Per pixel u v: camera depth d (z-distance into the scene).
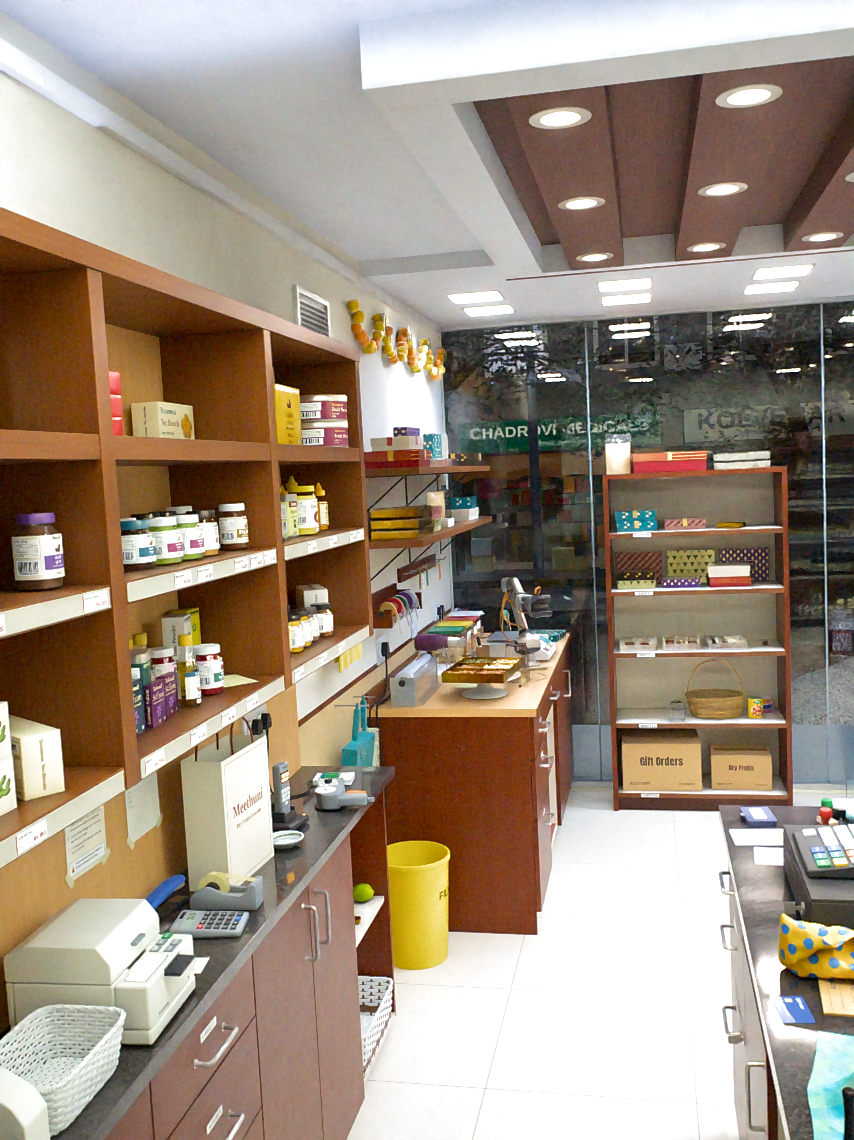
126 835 2.255
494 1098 3.074
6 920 1.831
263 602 2.490
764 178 3.262
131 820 2.274
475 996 3.676
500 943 4.078
